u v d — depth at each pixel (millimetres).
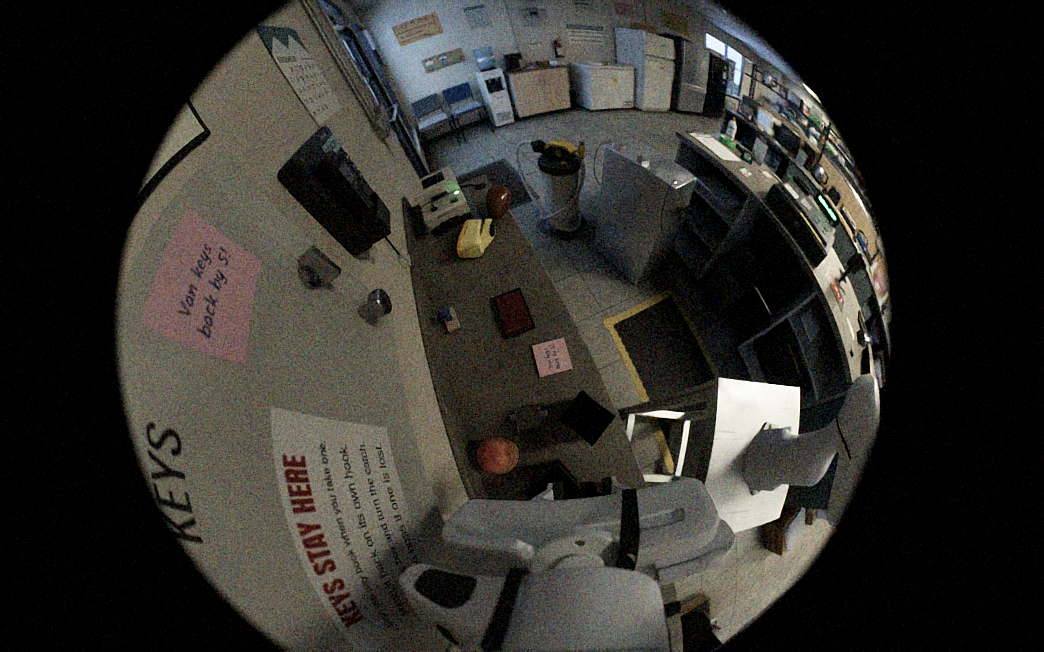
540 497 179
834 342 387
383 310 197
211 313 53
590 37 1665
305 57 160
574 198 1412
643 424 1168
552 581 58
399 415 200
